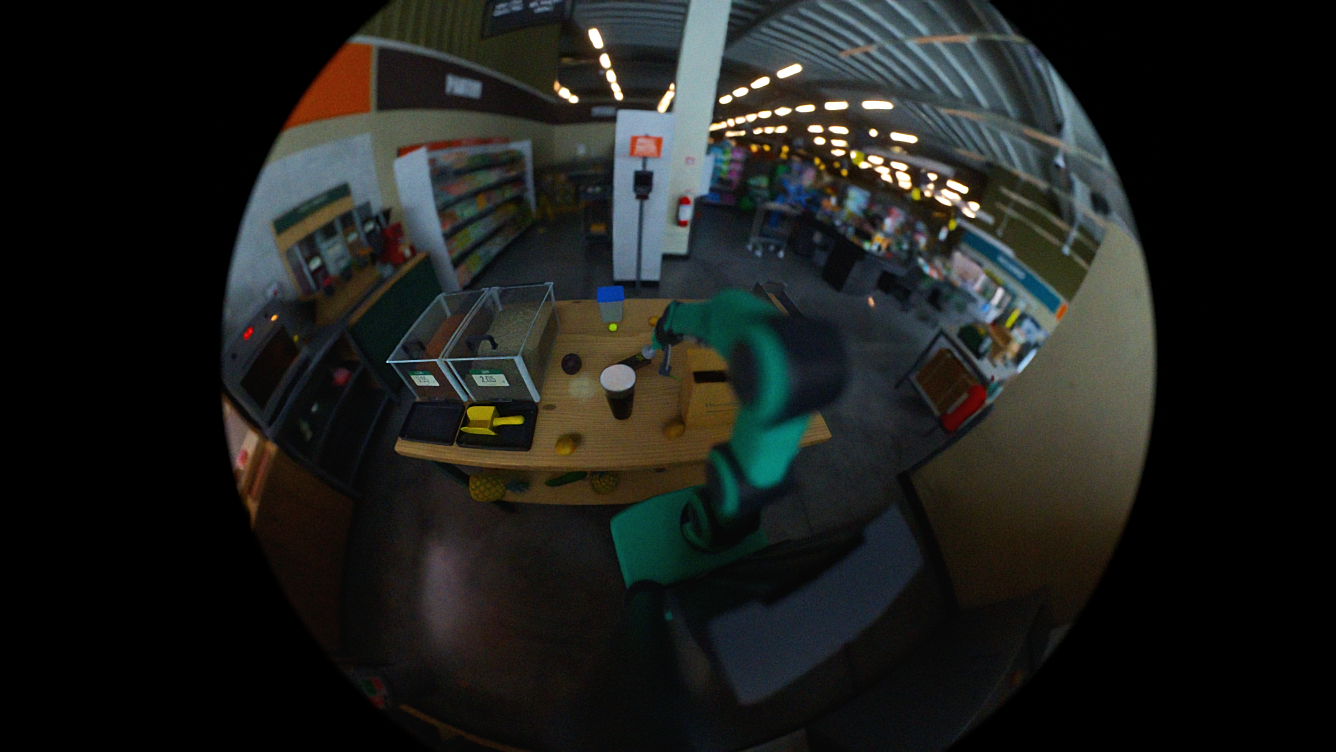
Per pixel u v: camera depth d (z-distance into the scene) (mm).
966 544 731
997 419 745
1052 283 3020
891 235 4888
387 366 1153
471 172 2276
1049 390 431
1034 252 3574
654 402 726
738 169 6402
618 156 1735
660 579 372
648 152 1645
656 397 740
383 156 779
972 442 894
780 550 365
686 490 515
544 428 609
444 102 1152
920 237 5195
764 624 130
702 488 396
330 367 688
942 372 1661
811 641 114
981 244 6169
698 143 2359
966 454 922
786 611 137
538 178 4885
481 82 1534
